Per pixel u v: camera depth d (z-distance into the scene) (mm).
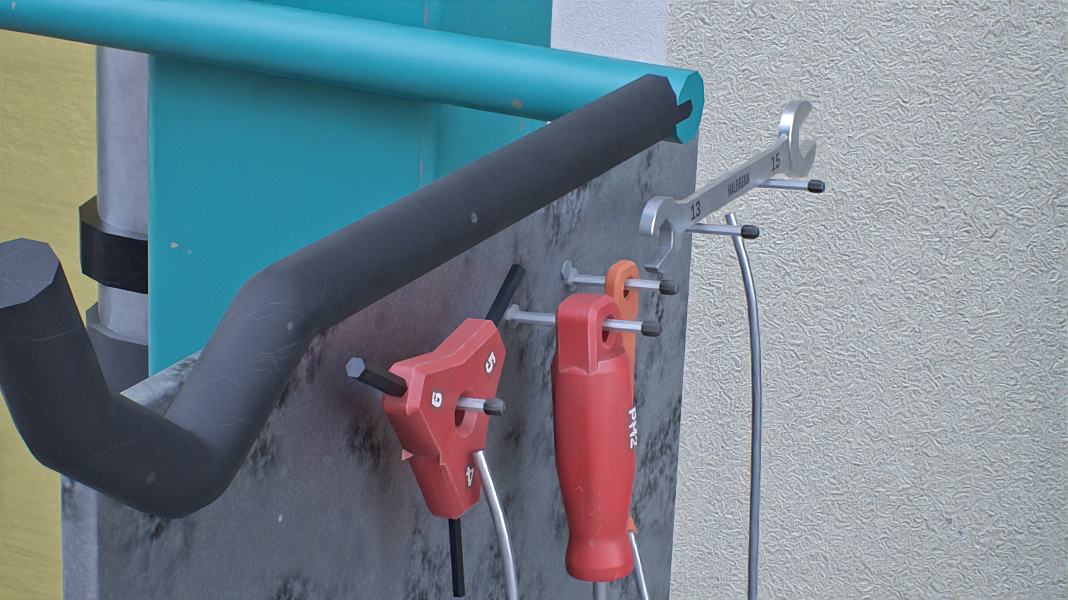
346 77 912
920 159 1356
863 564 1433
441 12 921
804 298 1406
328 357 865
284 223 967
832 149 1376
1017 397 1368
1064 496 1372
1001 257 1352
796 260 1402
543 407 1030
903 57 1346
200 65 964
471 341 899
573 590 1091
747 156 1398
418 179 938
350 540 902
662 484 1162
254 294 661
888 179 1367
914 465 1404
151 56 974
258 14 926
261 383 649
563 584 1080
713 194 1098
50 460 588
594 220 1042
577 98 874
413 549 948
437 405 876
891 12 1342
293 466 857
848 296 1395
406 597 950
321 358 861
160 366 1009
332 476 882
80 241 1470
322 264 675
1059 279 1341
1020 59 1319
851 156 1373
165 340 1005
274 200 966
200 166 976
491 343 907
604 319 971
